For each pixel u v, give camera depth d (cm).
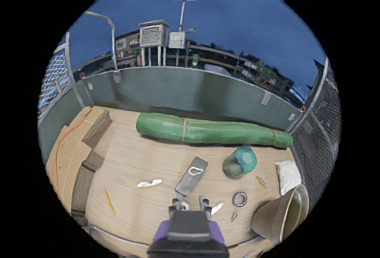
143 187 25.8
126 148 36.5
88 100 47.5
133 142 39.7
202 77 36.9
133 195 22.4
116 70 33.4
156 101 48.6
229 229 14.5
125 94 46.4
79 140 21.0
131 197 21.5
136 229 11.6
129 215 15.4
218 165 36.8
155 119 37.9
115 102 51.6
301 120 35.8
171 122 37.7
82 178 13.2
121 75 37.3
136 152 36.2
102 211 10.8
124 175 27.2
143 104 51.0
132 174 28.6
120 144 37.1
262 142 41.0
